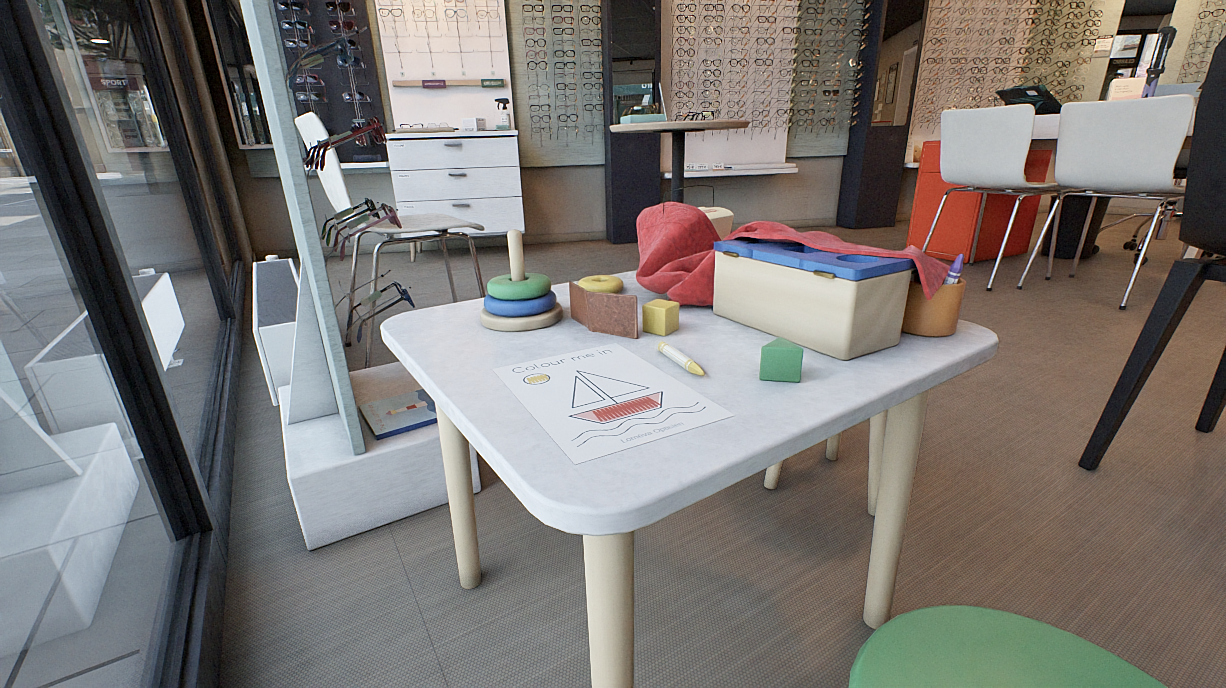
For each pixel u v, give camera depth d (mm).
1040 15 4154
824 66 3987
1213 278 992
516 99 3686
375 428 1058
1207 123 906
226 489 1113
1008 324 2036
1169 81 4128
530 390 513
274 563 959
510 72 3623
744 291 661
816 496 1092
